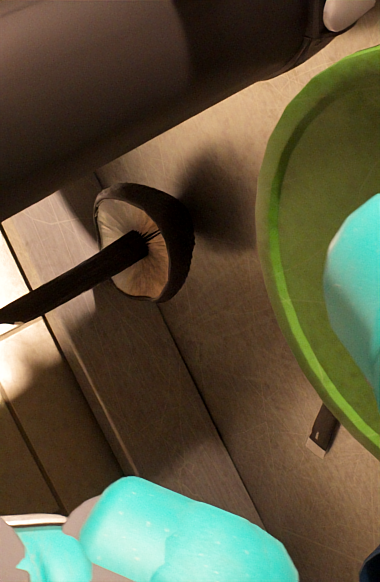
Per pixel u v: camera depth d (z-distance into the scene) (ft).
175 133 1.562
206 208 1.575
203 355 1.746
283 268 0.918
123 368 1.727
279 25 1.024
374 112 0.759
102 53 0.845
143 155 1.652
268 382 1.626
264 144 1.411
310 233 0.871
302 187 0.856
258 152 1.428
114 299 1.749
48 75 0.805
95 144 0.872
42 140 0.811
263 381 1.636
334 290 0.407
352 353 0.394
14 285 1.724
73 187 1.754
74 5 0.839
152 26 0.886
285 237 0.899
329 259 0.419
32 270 1.689
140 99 0.891
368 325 0.367
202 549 0.370
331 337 0.902
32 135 0.800
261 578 0.368
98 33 0.844
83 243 1.740
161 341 1.782
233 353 1.672
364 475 1.522
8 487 1.630
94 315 1.720
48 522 0.382
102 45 0.845
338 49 1.234
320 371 0.929
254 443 1.731
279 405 1.627
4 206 0.821
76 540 0.375
